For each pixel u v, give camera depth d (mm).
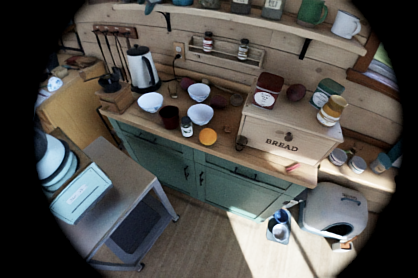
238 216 1342
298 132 563
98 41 1026
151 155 1027
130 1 633
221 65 919
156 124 760
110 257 1045
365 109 783
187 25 817
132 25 916
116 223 558
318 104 607
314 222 1106
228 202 1137
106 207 579
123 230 930
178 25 832
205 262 1103
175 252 1131
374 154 839
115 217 560
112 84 702
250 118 590
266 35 727
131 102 835
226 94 954
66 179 400
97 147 753
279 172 638
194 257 1120
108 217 556
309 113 598
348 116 848
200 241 1197
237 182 853
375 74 675
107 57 1180
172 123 713
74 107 1110
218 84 991
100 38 1065
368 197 1255
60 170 384
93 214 554
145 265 1049
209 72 978
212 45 840
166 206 935
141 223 970
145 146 944
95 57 1225
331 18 580
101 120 1400
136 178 670
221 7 609
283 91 680
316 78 780
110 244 941
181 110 835
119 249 931
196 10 566
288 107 611
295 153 642
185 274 1040
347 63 674
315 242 1219
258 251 1172
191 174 992
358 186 1207
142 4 609
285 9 624
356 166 734
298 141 592
